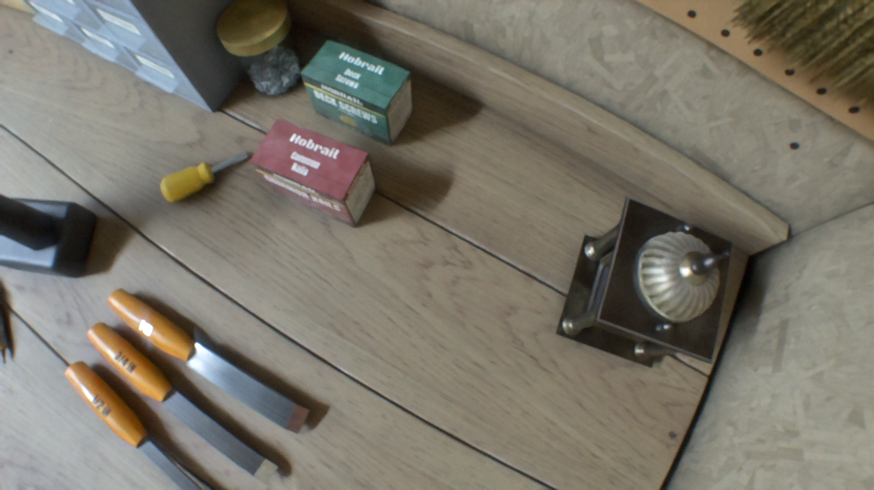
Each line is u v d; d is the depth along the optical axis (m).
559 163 0.437
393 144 0.441
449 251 0.411
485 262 0.408
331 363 0.384
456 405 0.373
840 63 0.177
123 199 0.426
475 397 0.375
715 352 0.383
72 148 0.445
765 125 0.292
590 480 0.353
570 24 0.326
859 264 0.271
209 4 0.360
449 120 0.449
